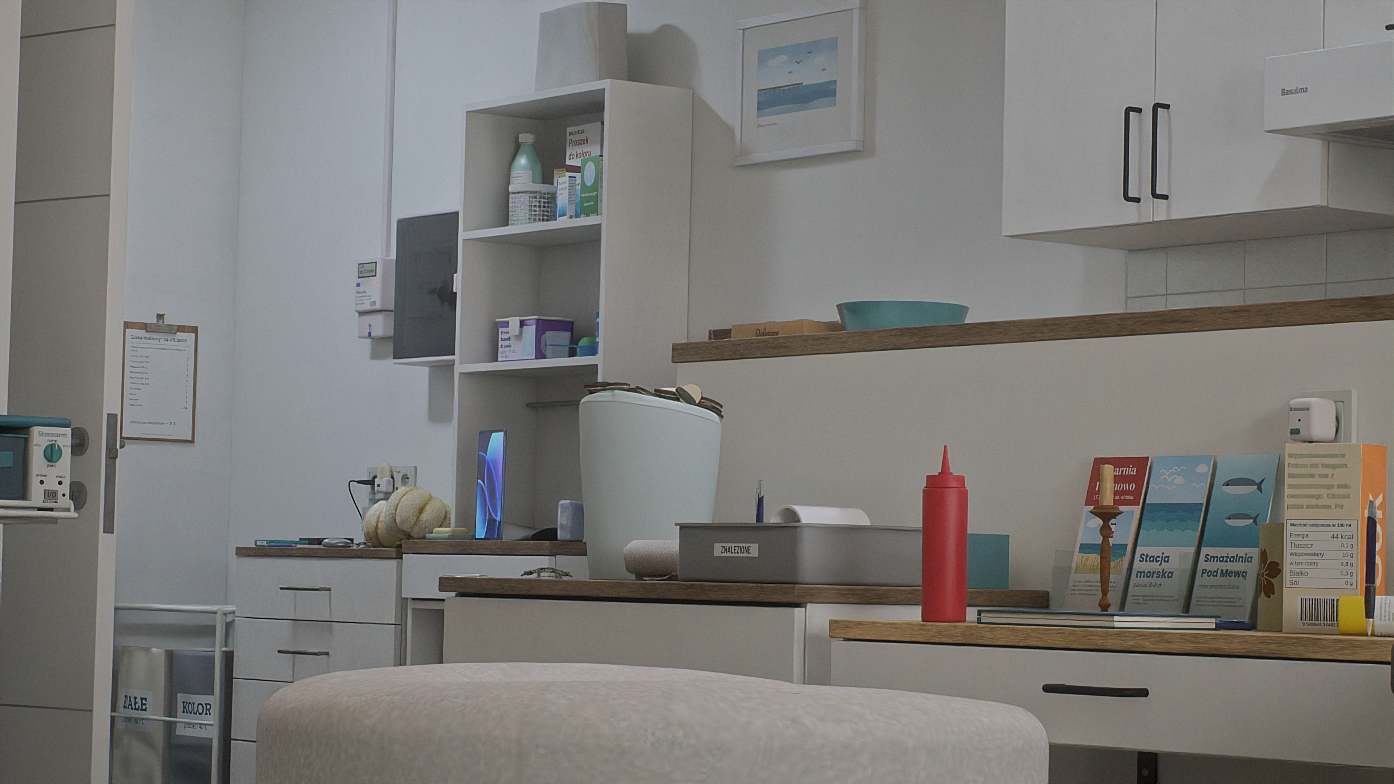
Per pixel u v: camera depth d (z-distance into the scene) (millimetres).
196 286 9361
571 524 7704
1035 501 4474
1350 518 3725
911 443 4677
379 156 8873
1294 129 5687
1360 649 3465
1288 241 6310
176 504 9304
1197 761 4217
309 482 9067
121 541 9203
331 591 8251
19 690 6186
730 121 7689
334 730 3338
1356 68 5575
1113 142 6223
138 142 9270
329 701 3374
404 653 8029
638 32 7988
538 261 8240
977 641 3924
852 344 4786
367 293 8772
